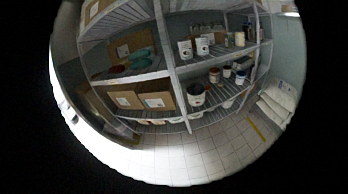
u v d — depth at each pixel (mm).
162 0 381
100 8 245
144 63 385
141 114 494
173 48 828
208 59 350
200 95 487
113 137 373
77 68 426
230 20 797
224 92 576
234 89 556
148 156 267
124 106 519
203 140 497
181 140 560
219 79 798
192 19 759
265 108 304
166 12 640
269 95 307
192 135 615
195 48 643
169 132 593
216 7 617
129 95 490
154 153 338
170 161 230
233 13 740
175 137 617
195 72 944
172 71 340
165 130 624
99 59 727
